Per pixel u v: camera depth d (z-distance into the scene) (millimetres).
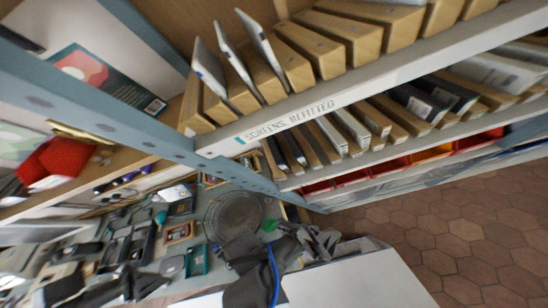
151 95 406
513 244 912
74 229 918
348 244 1078
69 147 423
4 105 404
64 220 851
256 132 201
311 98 184
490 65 341
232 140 206
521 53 329
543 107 334
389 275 441
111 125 147
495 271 885
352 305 435
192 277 601
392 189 919
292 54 188
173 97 473
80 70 307
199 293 702
